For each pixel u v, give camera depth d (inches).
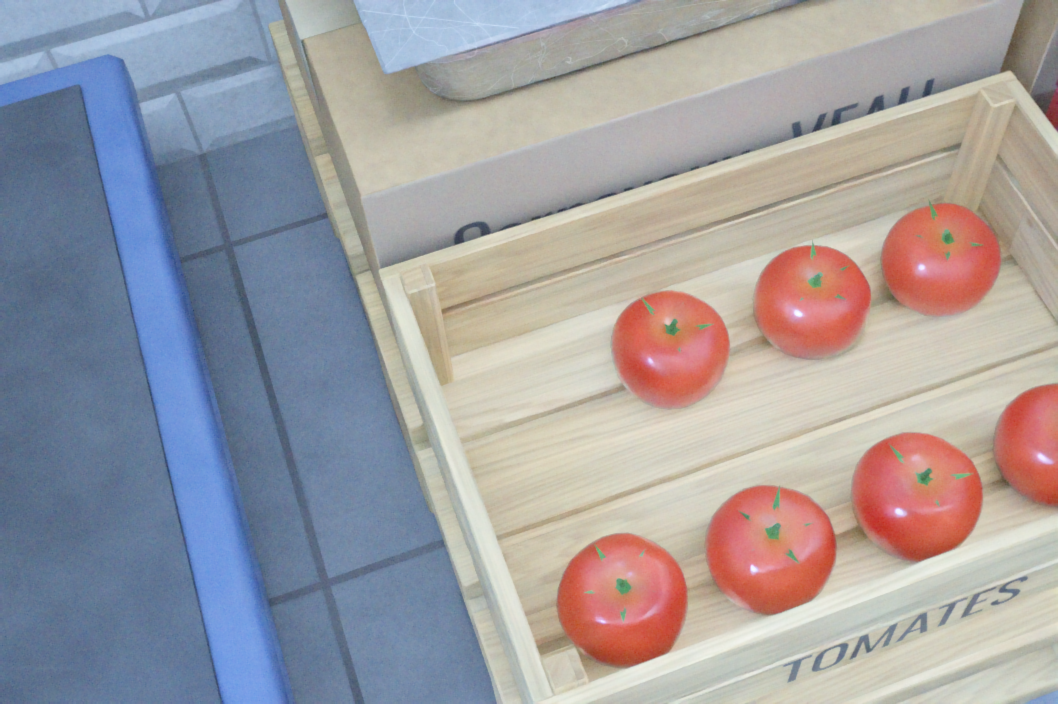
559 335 32.13
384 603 35.17
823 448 30.15
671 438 30.50
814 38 28.60
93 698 26.19
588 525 29.49
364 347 39.40
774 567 26.63
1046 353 31.46
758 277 31.11
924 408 30.53
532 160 27.90
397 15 25.86
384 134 27.88
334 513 36.63
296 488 37.09
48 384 30.08
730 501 27.72
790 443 30.61
